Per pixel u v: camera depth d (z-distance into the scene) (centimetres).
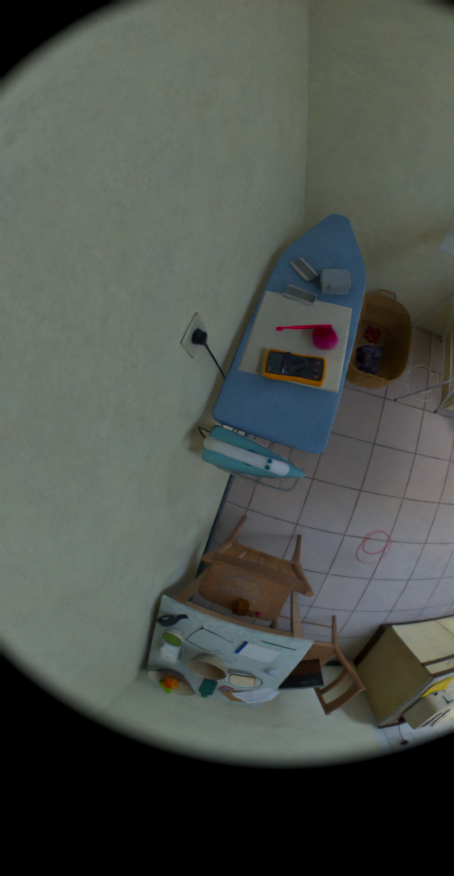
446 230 101.7
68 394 26.4
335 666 76.3
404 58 24.6
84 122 10.1
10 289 13.2
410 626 82.3
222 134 35.8
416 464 146.7
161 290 42.5
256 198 65.8
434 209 94.3
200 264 52.5
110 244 26.5
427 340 178.7
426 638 61.1
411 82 35.9
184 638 48.9
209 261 55.7
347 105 59.8
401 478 144.0
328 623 104.1
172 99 18.8
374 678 47.2
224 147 39.2
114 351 34.9
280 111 50.1
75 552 25.0
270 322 86.1
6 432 14.9
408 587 111.4
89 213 20.3
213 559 59.9
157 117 19.5
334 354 81.6
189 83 18.3
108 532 36.8
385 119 60.5
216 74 20.6
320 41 27.4
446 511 132.0
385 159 81.0
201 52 12.9
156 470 56.7
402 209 103.5
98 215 21.9
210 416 87.2
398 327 182.7
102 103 9.8
